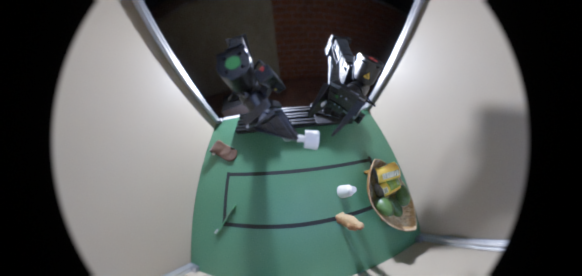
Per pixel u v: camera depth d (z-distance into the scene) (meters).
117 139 0.106
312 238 0.324
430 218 0.209
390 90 0.454
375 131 0.588
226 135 0.628
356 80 0.247
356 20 1.346
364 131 0.592
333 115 0.598
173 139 0.337
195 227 0.328
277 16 1.343
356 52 2.027
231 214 0.381
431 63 0.184
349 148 0.535
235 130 0.593
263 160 0.525
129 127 0.145
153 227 0.158
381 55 1.986
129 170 0.136
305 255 0.287
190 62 1.667
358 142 0.552
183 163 0.383
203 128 0.555
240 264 0.260
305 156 0.526
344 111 0.250
